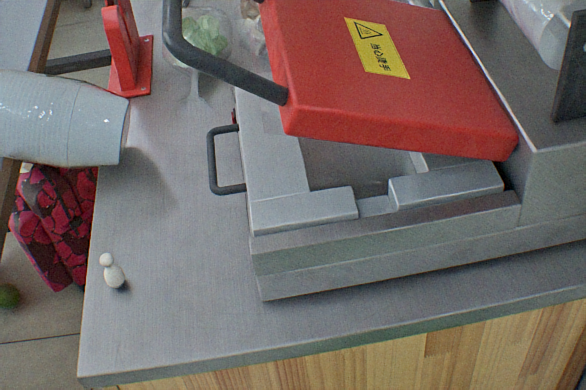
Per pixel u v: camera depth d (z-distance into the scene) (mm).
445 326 662
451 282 677
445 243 649
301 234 627
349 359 684
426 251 651
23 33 1099
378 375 719
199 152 876
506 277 674
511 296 655
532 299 654
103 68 2526
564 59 562
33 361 1556
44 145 795
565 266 674
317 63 608
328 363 683
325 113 554
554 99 594
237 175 835
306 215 636
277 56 619
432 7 1056
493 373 764
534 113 618
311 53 619
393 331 652
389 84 615
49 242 1564
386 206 666
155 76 1023
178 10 559
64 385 1499
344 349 668
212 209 794
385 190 704
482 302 654
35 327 1634
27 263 1804
